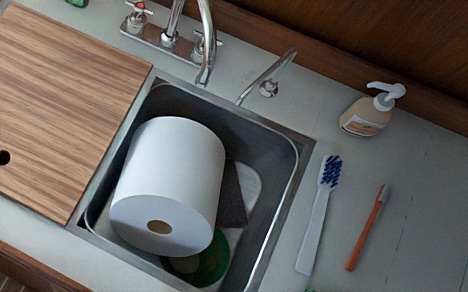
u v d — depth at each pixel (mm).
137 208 1065
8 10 1245
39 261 1021
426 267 1039
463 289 1025
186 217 1040
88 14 1259
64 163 1104
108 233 1260
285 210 1080
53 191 1082
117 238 1256
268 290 1024
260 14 1210
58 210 1067
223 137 1265
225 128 1229
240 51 1221
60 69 1186
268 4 1172
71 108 1151
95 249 1054
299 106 1169
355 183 1103
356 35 1124
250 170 1317
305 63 1190
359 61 1108
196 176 1062
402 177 1108
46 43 1211
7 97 1161
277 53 1207
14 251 1025
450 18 979
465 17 962
